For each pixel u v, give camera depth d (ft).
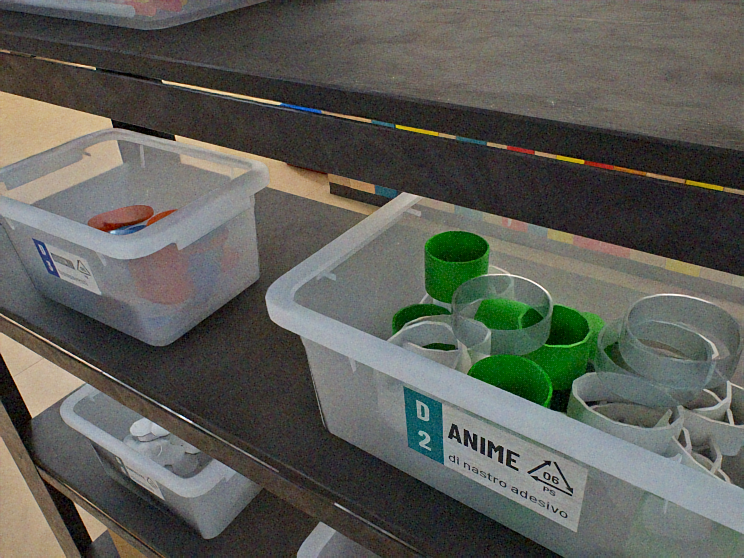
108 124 12.046
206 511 2.795
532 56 1.069
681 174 0.757
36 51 1.411
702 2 1.351
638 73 0.964
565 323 1.793
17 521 4.759
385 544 1.583
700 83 0.912
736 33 1.129
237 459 1.833
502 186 0.891
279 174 9.763
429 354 1.726
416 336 1.816
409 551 1.533
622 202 0.803
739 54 1.021
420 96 0.923
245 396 1.933
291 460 1.719
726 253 0.761
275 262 2.566
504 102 0.884
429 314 2.019
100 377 2.132
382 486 1.634
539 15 1.322
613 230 0.828
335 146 1.031
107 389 2.150
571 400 1.556
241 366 2.048
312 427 1.815
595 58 1.041
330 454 1.730
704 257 0.778
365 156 1.005
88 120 12.293
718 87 0.893
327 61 1.104
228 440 1.832
